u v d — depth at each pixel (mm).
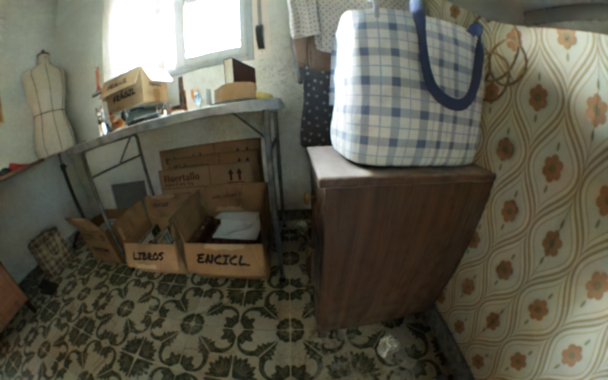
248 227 848
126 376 355
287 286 804
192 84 906
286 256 983
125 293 694
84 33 608
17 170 381
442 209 339
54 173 839
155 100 783
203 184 1106
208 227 942
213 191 1001
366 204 329
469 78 237
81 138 965
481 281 347
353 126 316
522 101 203
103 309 579
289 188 1203
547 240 171
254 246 750
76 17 519
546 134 164
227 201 1005
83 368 304
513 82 200
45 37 436
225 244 754
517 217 254
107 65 659
